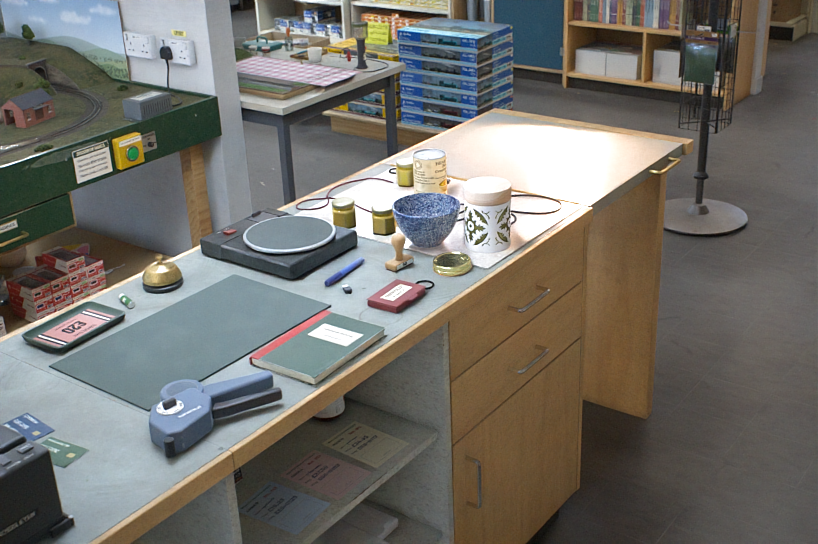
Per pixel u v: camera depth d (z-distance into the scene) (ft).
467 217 7.530
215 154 12.932
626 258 10.452
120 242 14.292
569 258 8.244
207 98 12.440
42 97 11.943
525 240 7.735
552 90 22.590
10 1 14.164
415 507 7.744
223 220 13.290
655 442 10.640
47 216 10.955
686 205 16.059
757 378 11.684
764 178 17.334
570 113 21.019
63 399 5.955
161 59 12.887
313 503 6.618
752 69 21.581
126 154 11.467
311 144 19.792
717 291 13.657
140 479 5.239
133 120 11.835
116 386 6.039
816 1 26.296
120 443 5.534
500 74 18.710
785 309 13.141
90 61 13.605
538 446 8.532
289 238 7.511
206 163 13.090
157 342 6.502
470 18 23.971
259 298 7.009
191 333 6.593
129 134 11.550
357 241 7.741
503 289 7.484
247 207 13.417
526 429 8.283
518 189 8.722
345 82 13.548
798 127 19.705
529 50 23.064
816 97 21.434
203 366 6.213
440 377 7.118
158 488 5.167
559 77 22.983
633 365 10.862
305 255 7.327
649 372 10.801
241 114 12.976
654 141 9.726
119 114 12.090
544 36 22.726
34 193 10.768
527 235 7.817
